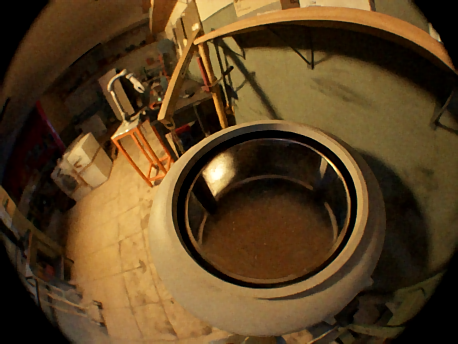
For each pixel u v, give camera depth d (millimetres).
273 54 567
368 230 143
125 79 4179
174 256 187
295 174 530
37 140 2615
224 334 596
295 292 117
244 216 498
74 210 1815
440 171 104
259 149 501
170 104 661
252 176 595
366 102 317
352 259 127
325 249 348
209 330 630
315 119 569
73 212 1780
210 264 192
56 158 3464
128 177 2110
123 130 1291
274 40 506
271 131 405
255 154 517
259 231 449
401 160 258
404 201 263
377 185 197
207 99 1290
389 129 274
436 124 97
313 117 574
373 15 62
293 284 137
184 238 237
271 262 369
